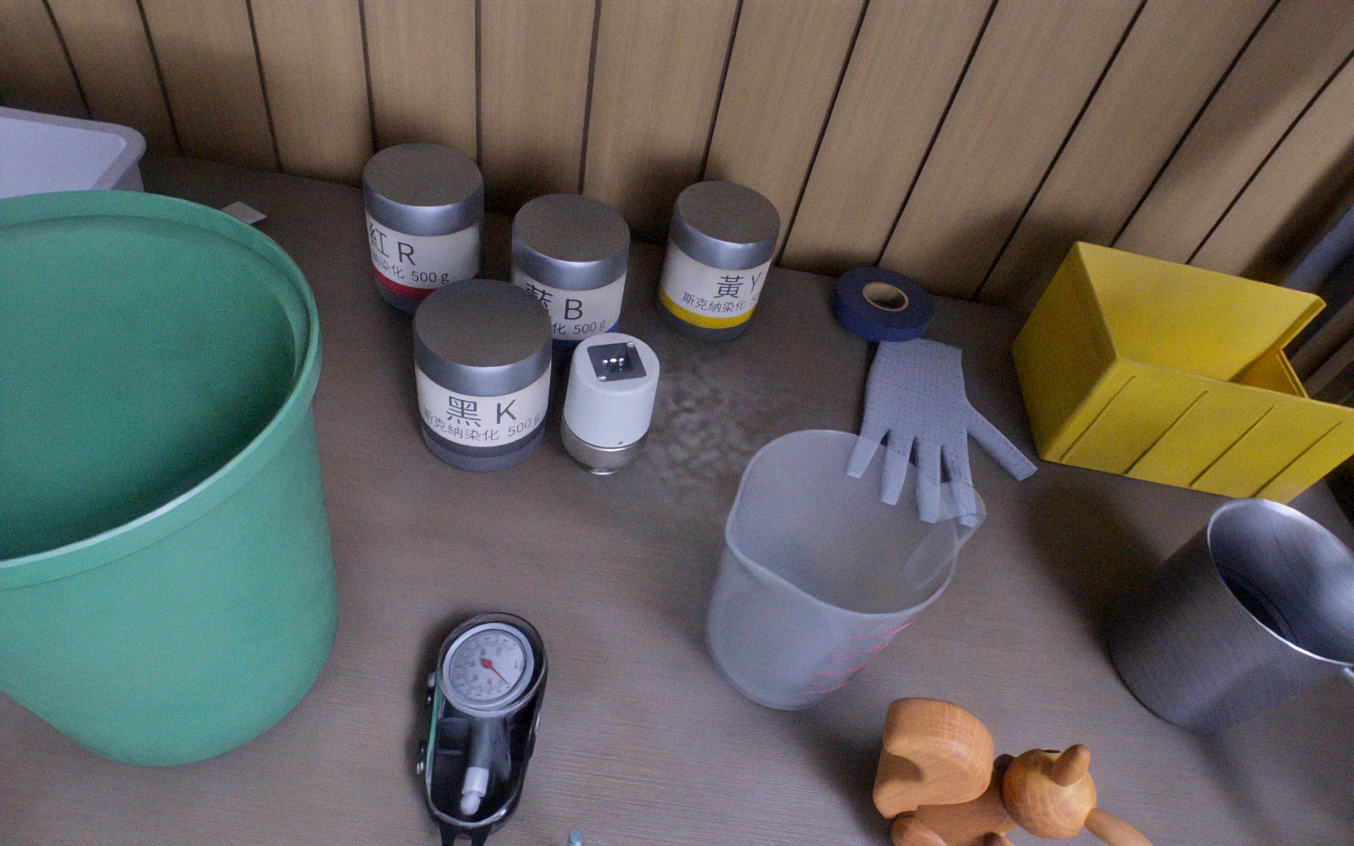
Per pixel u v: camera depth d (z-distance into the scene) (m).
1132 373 0.610
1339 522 0.708
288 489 0.348
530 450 0.603
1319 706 0.578
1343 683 0.595
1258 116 0.711
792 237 0.843
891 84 0.719
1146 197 0.780
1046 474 0.687
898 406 0.701
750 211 0.684
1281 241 0.802
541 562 0.552
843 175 0.787
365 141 0.800
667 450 0.635
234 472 0.289
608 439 0.558
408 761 0.457
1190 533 0.670
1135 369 0.607
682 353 0.711
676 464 0.627
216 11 0.715
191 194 0.741
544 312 0.557
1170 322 0.750
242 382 0.439
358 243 0.735
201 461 0.490
